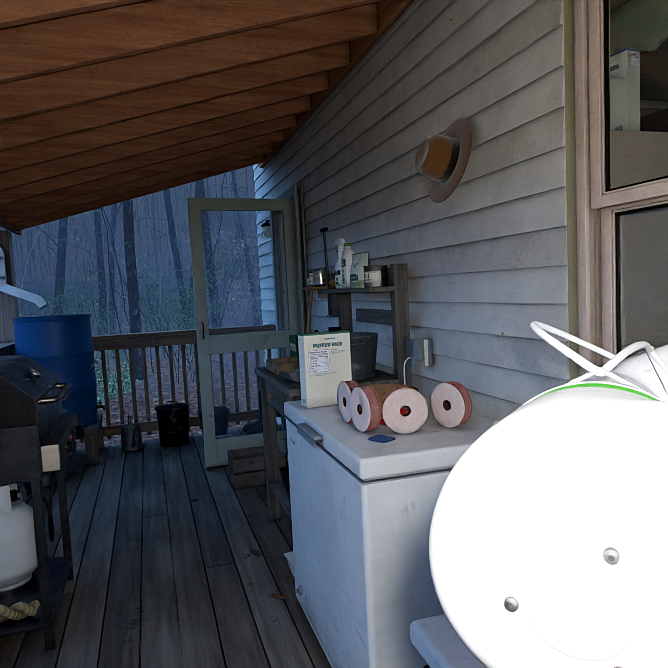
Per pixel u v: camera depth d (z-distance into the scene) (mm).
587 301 1762
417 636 975
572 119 1752
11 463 2164
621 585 185
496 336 2165
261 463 4029
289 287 4633
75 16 2112
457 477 239
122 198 5229
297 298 4663
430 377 2678
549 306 1868
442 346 2555
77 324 4698
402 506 1606
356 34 2836
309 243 4484
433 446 1656
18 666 2157
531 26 1849
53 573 2647
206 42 2637
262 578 2724
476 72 2154
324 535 1976
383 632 1613
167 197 25120
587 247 1751
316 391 2282
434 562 233
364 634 1642
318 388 2284
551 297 1843
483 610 207
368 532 1584
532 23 1845
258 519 3432
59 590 2489
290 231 4611
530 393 1984
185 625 2368
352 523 1675
